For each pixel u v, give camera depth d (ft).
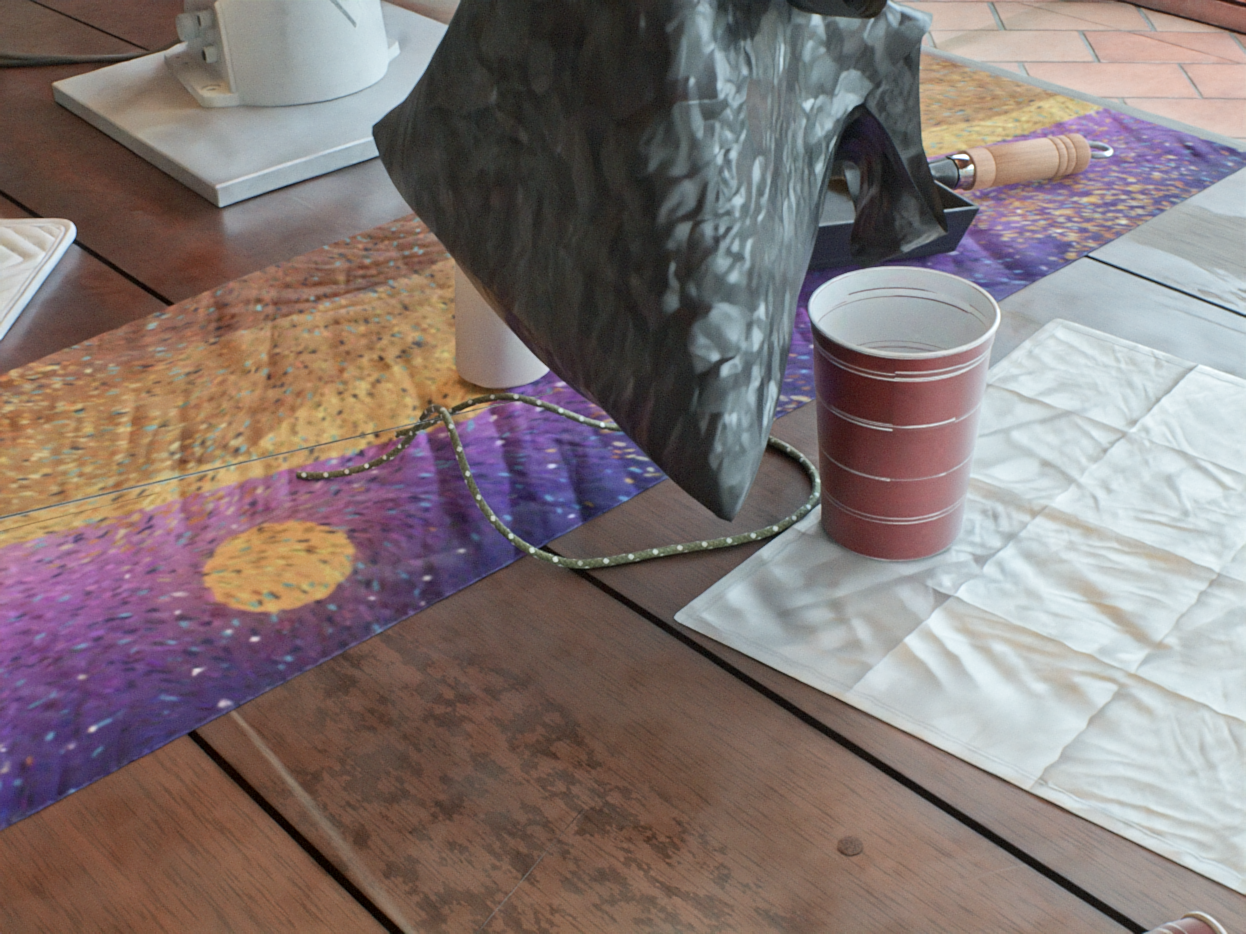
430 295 3.537
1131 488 2.802
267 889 2.131
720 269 2.290
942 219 2.896
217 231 3.886
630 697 2.423
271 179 4.054
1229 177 3.895
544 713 2.403
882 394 2.471
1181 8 12.888
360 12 4.454
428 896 2.112
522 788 2.274
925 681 2.411
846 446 2.565
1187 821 2.139
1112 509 2.751
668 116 2.262
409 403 3.159
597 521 2.803
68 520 2.881
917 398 2.465
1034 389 3.097
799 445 2.973
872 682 2.415
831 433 2.584
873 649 2.479
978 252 3.597
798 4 2.407
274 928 2.074
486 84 2.459
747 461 2.323
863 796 2.226
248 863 2.172
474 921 2.073
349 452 3.025
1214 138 4.104
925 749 2.293
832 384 2.528
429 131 2.579
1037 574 2.612
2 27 5.421
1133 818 2.151
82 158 4.342
